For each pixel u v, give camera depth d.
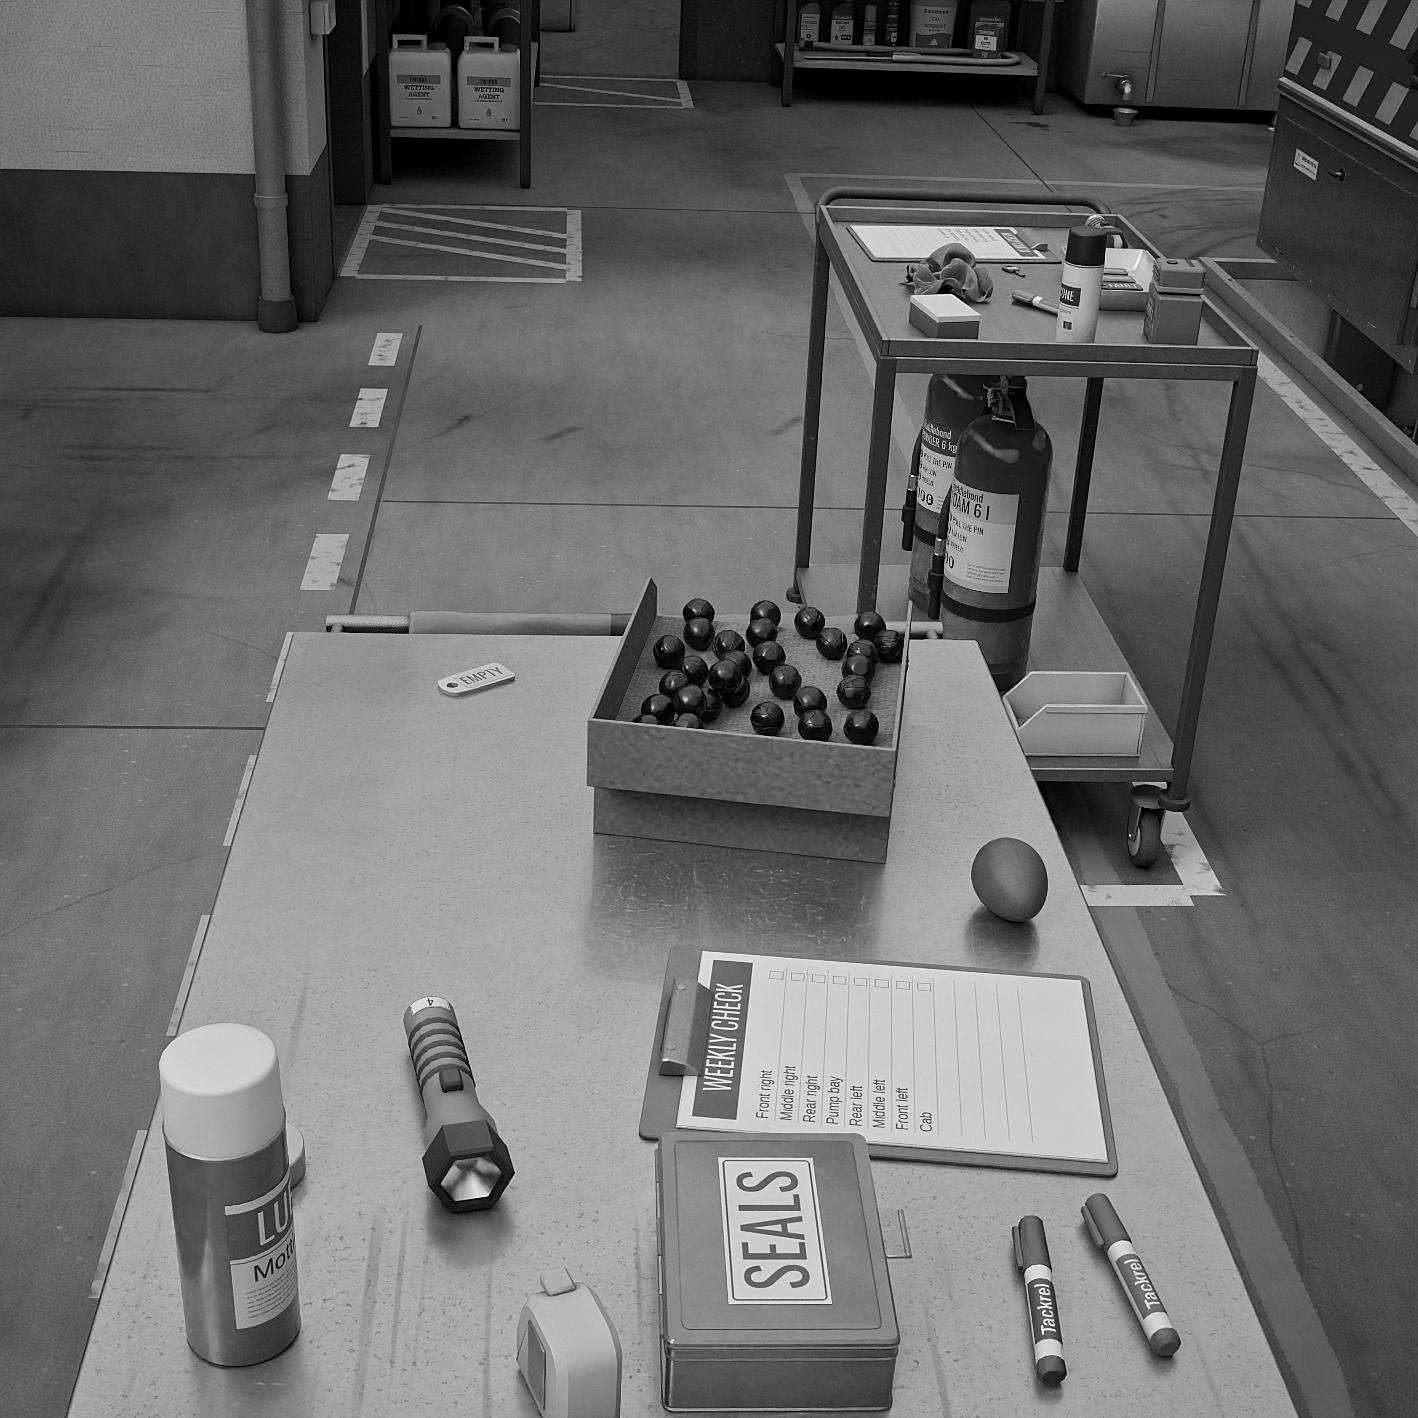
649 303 6.016
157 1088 2.603
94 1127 2.528
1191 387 5.498
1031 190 7.653
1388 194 5.340
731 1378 1.106
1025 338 2.861
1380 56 5.437
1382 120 5.422
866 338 2.888
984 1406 1.128
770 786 1.594
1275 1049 2.781
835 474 4.762
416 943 1.519
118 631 3.829
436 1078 1.314
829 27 9.454
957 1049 1.418
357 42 6.738
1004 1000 1.474
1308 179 5.925
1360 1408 2.190
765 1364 1.102
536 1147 1.313
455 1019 1.391
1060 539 4.451
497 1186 1.253
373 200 7.062
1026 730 3.082
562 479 4.656
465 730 1.830
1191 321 2.819
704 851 1.657
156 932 2.925
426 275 6.199
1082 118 9.060
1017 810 1.740
